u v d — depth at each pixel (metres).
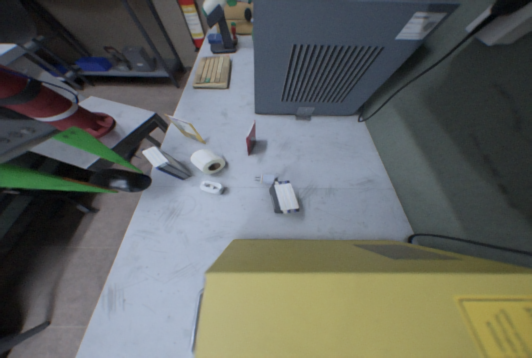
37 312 0.768
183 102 0.471
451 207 0.246
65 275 0.843
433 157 0.273
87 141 0.193
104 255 0.893
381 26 0.234
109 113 0.510
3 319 0.753
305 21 0.229
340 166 0.371
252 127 0.308
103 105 0.528
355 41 0.255
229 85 0.518
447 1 0.211
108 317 0.232
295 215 0.312
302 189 0.340
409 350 0.106
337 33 0.244
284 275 0.126
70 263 0.870
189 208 0.314
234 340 0.107
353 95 0.372
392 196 0.336
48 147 0.438
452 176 0.246
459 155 0.238
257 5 0.212
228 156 0.378
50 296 0.799
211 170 0.328
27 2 1.208
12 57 0.590
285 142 0.403
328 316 0.114
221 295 0.119
